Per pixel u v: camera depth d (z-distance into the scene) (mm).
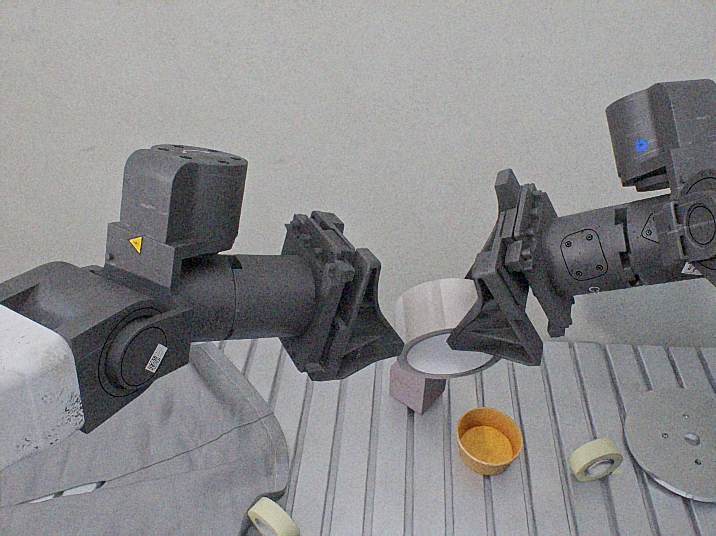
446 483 665
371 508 644
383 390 751
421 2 596
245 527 600
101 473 664
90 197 816
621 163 378
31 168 794
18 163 791
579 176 704
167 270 320
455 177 726
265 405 733
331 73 658
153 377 307
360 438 698
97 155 768
